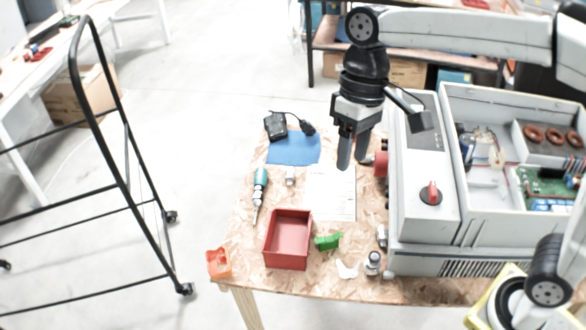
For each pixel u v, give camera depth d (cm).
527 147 86.2
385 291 82.7
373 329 151.3
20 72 194.5
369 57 43.7
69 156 255.5
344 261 90.1
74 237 199.7
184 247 192.1
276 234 97.1
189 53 355.2
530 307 44.9
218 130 261.3
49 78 282.3
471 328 54.2
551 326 48.6
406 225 72.3
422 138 86.7
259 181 107.5
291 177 108.8
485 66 236.6
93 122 98.2
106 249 192.8
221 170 232.2
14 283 174.2
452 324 146.6
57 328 155.2
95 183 232.4
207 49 357.3
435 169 79.1
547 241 44.1
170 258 171.6
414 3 218.6
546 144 86.3
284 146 122.4
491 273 78.8
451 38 34.5
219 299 168.8
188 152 247.0
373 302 81.7
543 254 42.9
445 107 91.8
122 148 256.6
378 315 156.0
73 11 273.0
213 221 203.7
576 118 90.7
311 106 272.9
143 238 197.6
